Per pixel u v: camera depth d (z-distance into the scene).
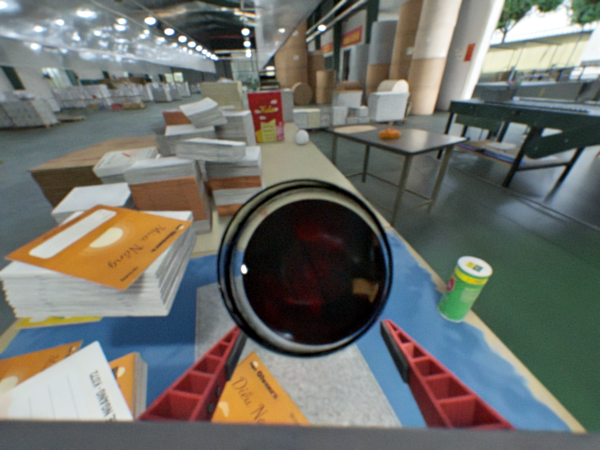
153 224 0.452
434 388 0.083
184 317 0.677
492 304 1.540
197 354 0.580
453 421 0.074
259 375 0.450
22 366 0.577
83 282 0.364
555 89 3.856
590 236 2.090
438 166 3.761
